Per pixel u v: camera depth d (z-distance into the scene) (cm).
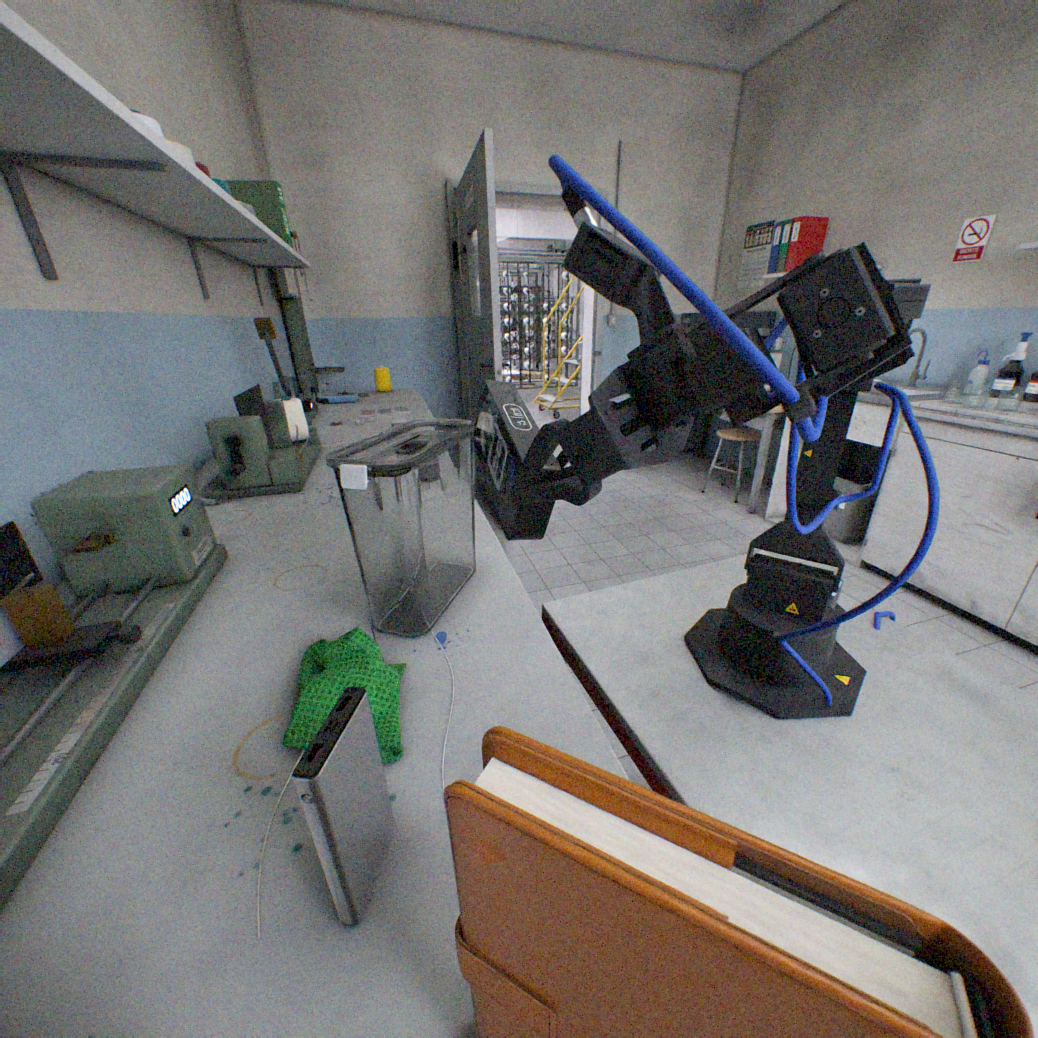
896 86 254.1
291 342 276.1
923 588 217.2
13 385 69.1
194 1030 26.2
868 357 21.4
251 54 266.9
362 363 346.7
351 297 328.2
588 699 165.5
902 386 257.8
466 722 46.1
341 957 29.2
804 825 40.9
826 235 304.2
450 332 357.2
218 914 31.4
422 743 43.9
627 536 288.7
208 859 34.6
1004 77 212.1
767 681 55.5
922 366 260.2
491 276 242.0
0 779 37.8
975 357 236.4
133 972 28.6
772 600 56.5
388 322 341.5
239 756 42.8
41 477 72.0
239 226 129.3
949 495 201.8
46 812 36.1
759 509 326.5
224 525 91.7
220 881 33.2
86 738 41.6
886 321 20.5
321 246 311.6
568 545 278.2
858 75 272.2
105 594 63.4
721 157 368.7
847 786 44.2
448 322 354.0
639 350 26.5
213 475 122.0
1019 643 189.0
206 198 99.9
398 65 288.2
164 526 62.1
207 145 176.5
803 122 309.1
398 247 325.3
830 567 250.1
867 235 279.3
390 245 323.4
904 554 223.5
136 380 103.3
